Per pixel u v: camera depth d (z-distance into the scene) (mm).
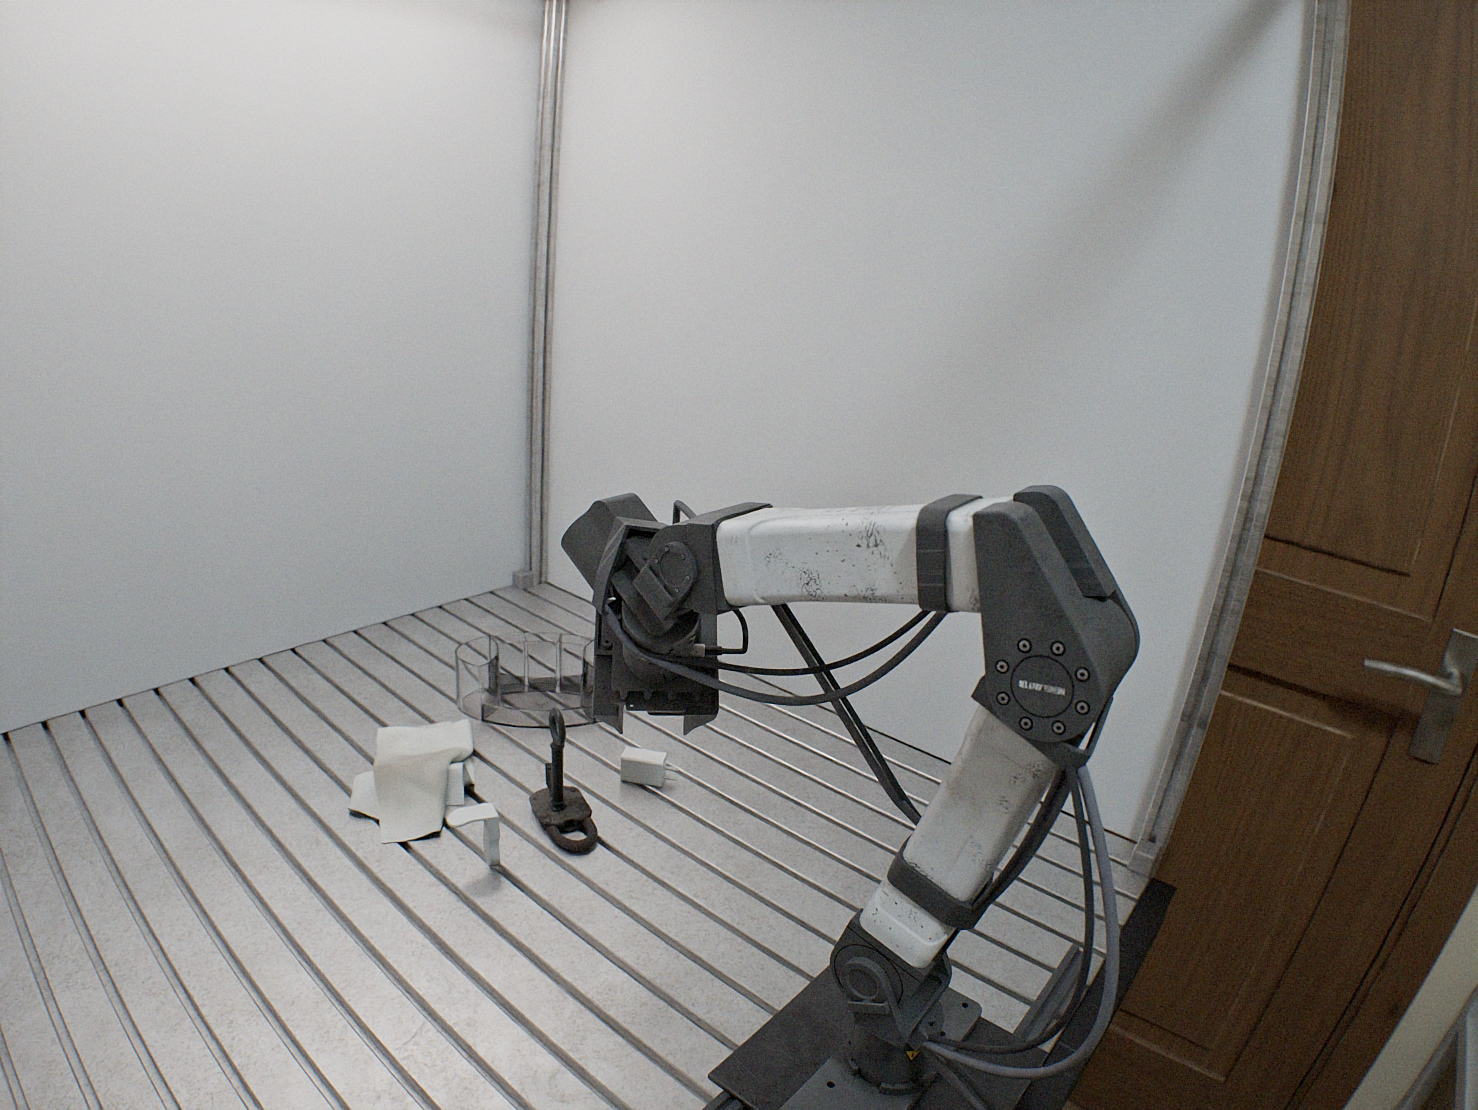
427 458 1339
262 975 664
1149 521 866
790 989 719
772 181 1079
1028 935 793
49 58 765
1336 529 986
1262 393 739
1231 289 760
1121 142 794
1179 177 766
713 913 808
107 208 876
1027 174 867
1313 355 962
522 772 1003
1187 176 760
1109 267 835
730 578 557
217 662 1151
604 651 738
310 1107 552
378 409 1248
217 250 997
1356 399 938
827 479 1127
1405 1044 998
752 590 551
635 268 1268
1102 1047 1346
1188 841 1196
